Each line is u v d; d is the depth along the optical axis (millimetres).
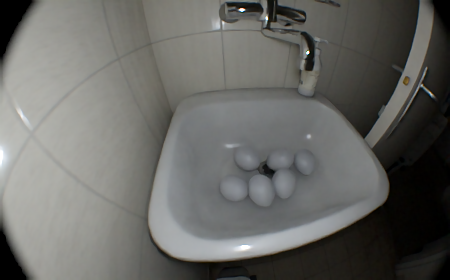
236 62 354
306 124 413
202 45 307
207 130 392
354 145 269
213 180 356
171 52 306
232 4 185
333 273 519
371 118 572
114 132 176
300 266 614
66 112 82
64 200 69
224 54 333
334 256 604
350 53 313
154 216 168
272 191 279
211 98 379
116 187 166
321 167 359
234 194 278
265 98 372
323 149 372
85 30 76
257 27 280
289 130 425
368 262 472
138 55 230
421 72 79
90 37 90
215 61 346
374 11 161
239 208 305
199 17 247
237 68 369
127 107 212
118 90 182
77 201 87
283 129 423
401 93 148
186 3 213
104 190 139
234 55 338
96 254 84
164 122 390
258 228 210
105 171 148
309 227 152
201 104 360
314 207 267
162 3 199
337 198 264
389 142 277
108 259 99
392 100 179
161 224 161
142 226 208
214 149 409
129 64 203
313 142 406
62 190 69
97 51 114
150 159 291
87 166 115
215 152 408
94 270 67
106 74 146
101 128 146
